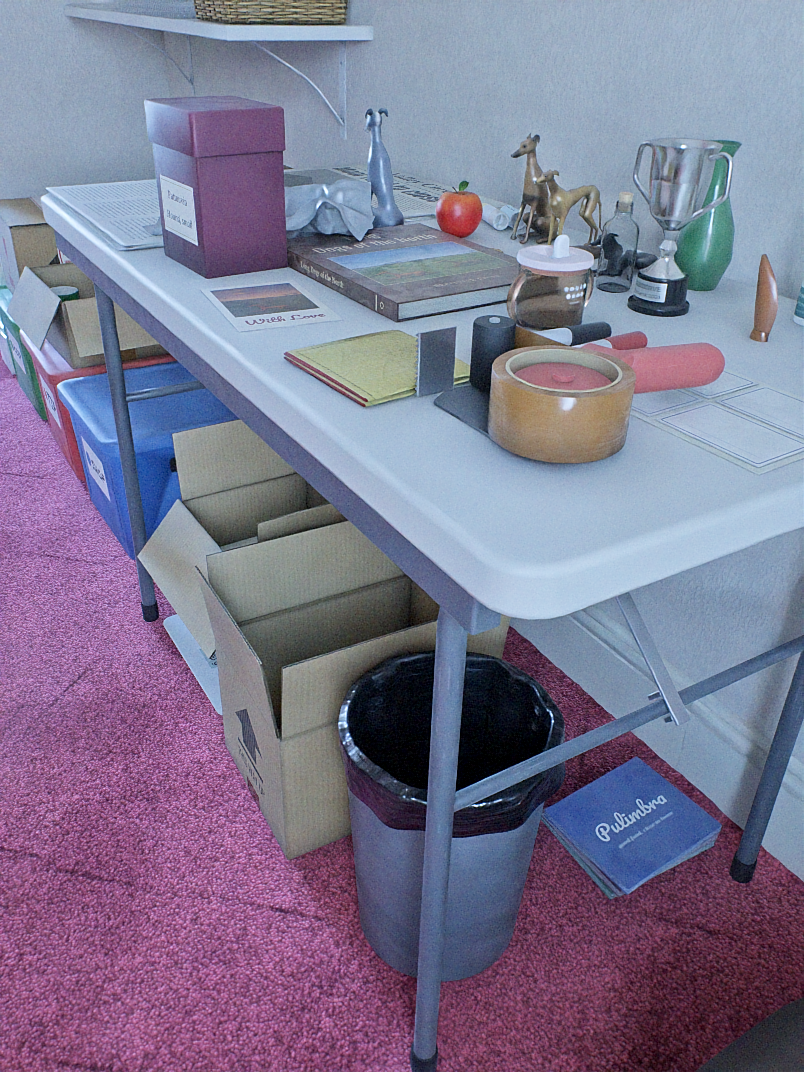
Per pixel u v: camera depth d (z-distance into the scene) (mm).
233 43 2145
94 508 2051
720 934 1159
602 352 696
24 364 2417
